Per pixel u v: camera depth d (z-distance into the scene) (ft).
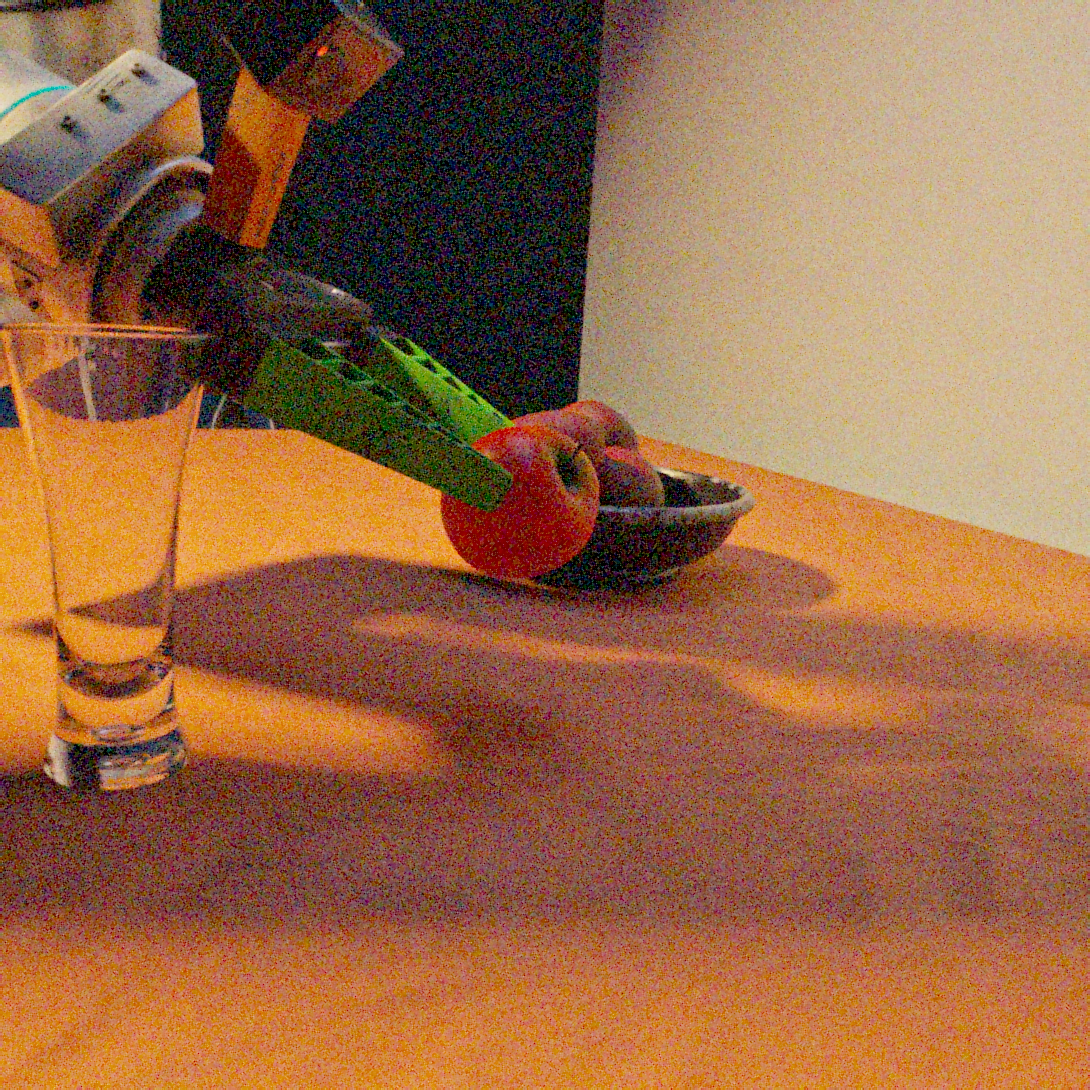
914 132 4.124
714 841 1.272
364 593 2.236
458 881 1.147
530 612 2.177
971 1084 0.876
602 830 1.282
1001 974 1.034
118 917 1.035
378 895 1.109
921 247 4.117
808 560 2.820
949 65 3.945
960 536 3.296
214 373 1.378
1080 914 1.152
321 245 27.450
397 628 2.014
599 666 1.874
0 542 2.456
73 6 1.719
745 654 1.994
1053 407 3.587
